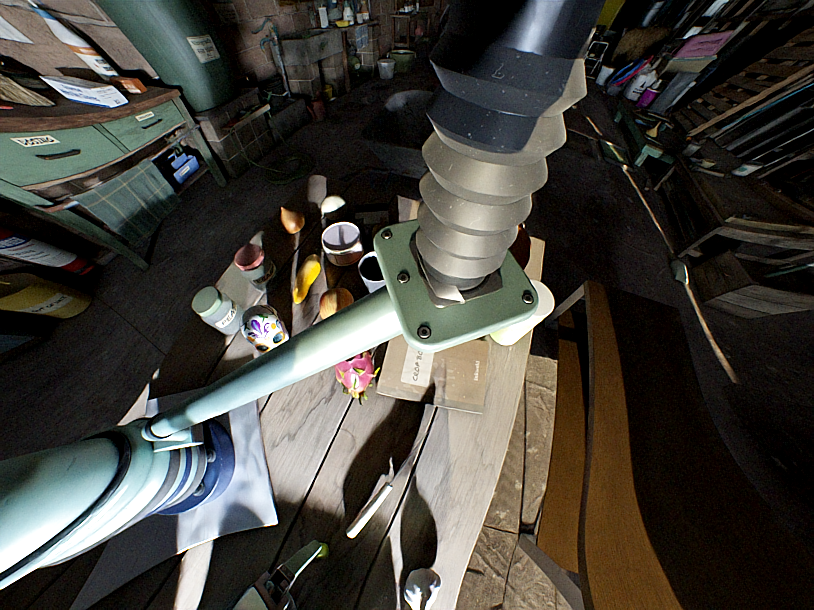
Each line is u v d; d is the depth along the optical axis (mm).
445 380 488
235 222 1778
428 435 450
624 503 604
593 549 550
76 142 1030
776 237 1345
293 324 555
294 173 2037
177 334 1309
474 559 832
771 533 593
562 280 1576
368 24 2574
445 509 383
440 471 418
